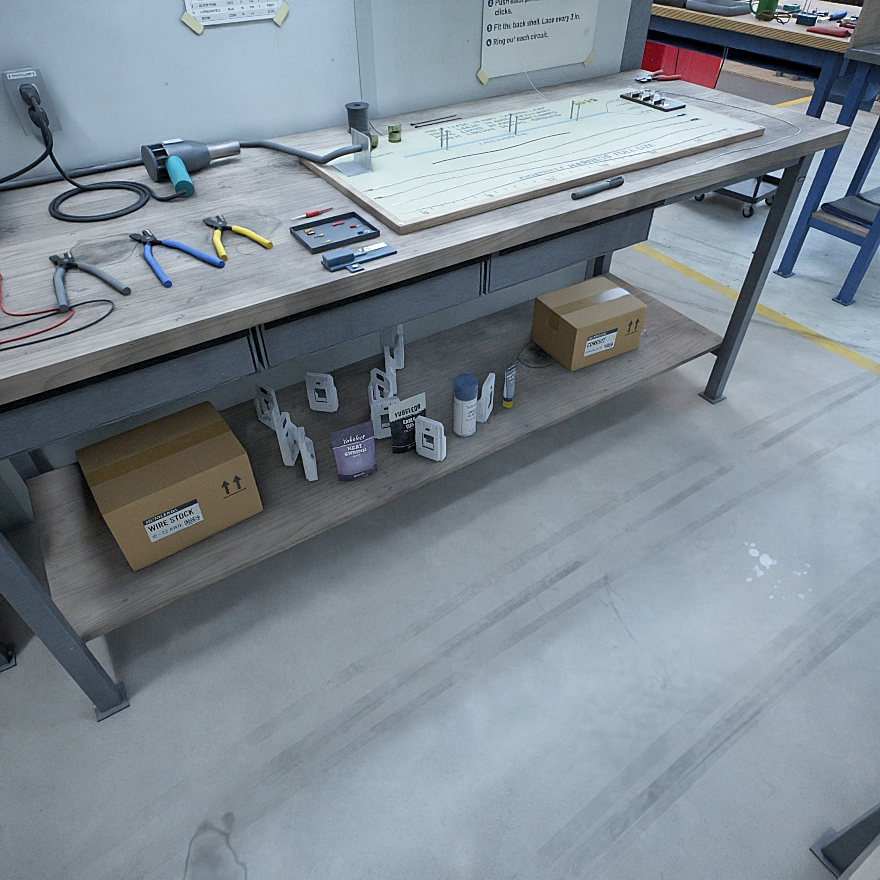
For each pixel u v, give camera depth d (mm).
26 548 1765
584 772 1329
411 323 2193
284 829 1253
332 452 1729
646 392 2271
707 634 1564
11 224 1214
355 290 1083
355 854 1221
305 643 1549
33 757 1354
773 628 1576
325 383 1783
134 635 1566
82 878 1193
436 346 2102
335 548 1762
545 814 1271
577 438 2093
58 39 1254
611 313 1950
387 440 1764
